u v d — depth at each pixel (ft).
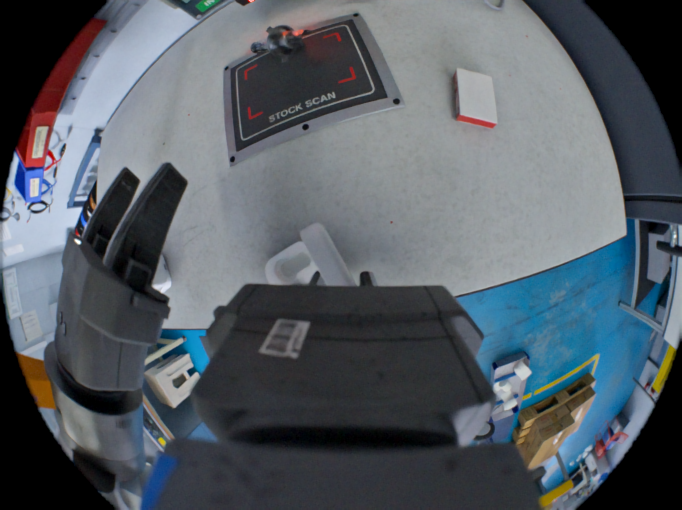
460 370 0.166
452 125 0.547
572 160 0.456
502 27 0.403
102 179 0.976
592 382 2.409
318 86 0.594
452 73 0.513
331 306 0.266
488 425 3.313
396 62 0.543
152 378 3.679
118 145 0.881
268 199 0.688
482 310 3.375
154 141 0.780
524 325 3.223
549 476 3.195
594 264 2.672
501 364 3.239
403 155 0.591
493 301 3.315
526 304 3.177
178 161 0.752
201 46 0.661
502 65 0.458
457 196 0.577
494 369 3.258
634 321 2.150
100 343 0.165
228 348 0.192
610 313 2.564
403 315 0.250
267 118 0.640
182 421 3.992
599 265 2.627
